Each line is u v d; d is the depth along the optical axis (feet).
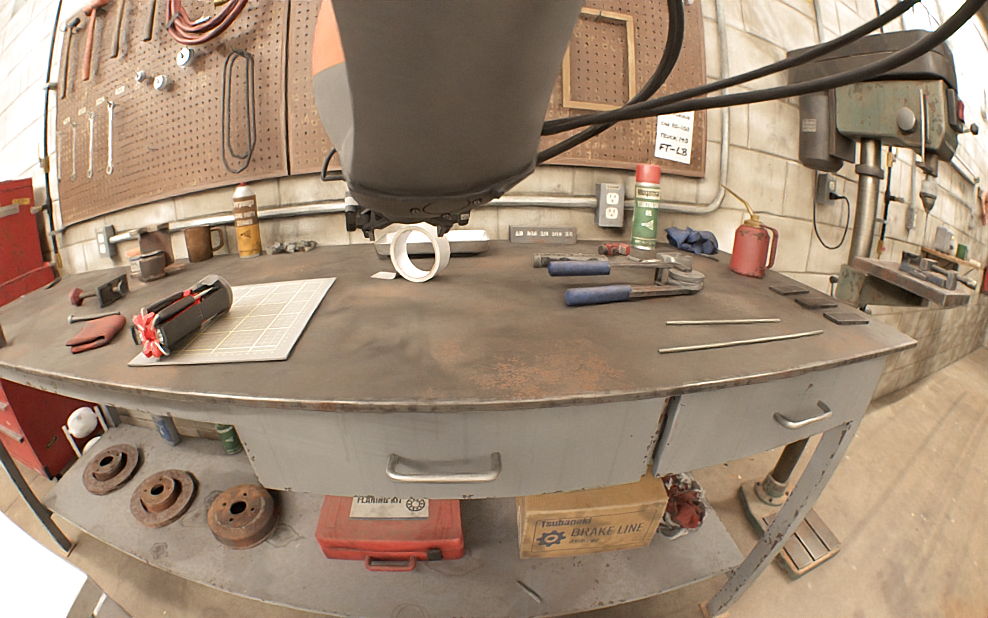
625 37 2.511
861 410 1.306
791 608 1.933
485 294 1.727
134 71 2.201
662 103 0.490
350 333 1.314
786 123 2.828
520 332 1.318
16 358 0.880
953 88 0.754
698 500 2.680
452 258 2.450
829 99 2.085
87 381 0.857
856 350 1.034
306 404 0.902
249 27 2.273
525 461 1.130
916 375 4.622
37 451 2.178
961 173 2.793
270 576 2.159
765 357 1.062
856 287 2.231
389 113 0.373
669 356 1.115
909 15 1.820
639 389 0.946
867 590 1.620
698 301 1.625
